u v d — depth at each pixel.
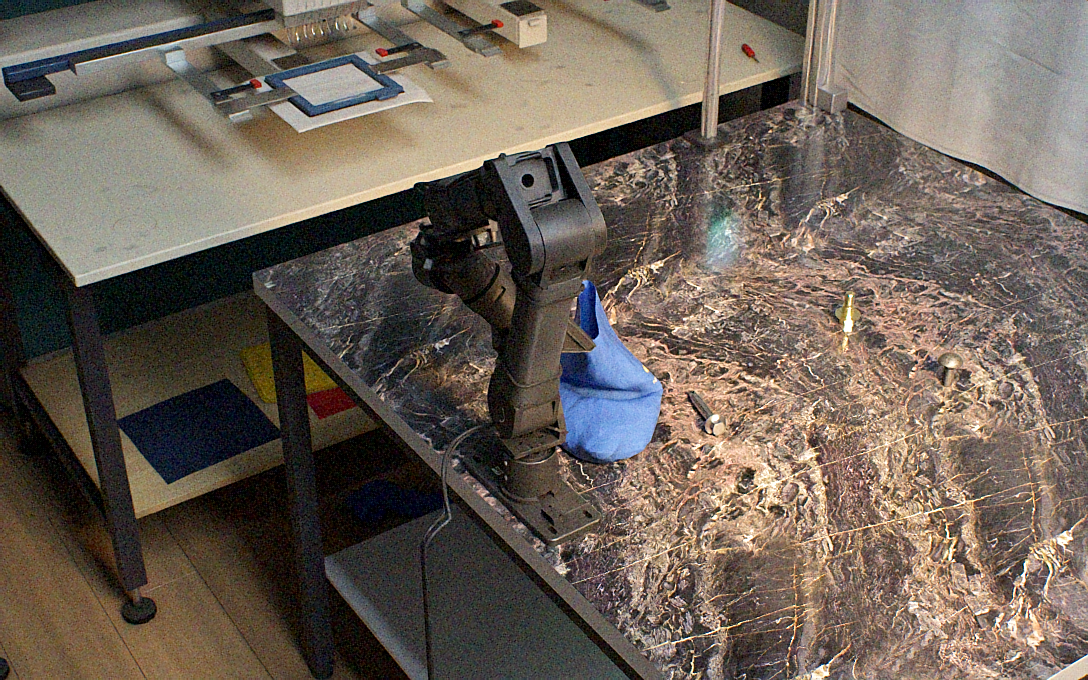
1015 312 2.067
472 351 1.999
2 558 2.858
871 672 1.507
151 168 2.494
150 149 2.555
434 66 2.493
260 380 2.972
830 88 2.615
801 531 1.687
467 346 2.010
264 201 2.393
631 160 2.470
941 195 2.356
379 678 2.587
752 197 2.357
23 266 3.139
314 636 2.524
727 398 1.903
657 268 2.177
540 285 1.504
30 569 2.831
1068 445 1.816
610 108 2.676
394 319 2.068
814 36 2.595
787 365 1.964
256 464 2.756
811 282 2.139
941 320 2.052
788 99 3.354
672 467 1.786
